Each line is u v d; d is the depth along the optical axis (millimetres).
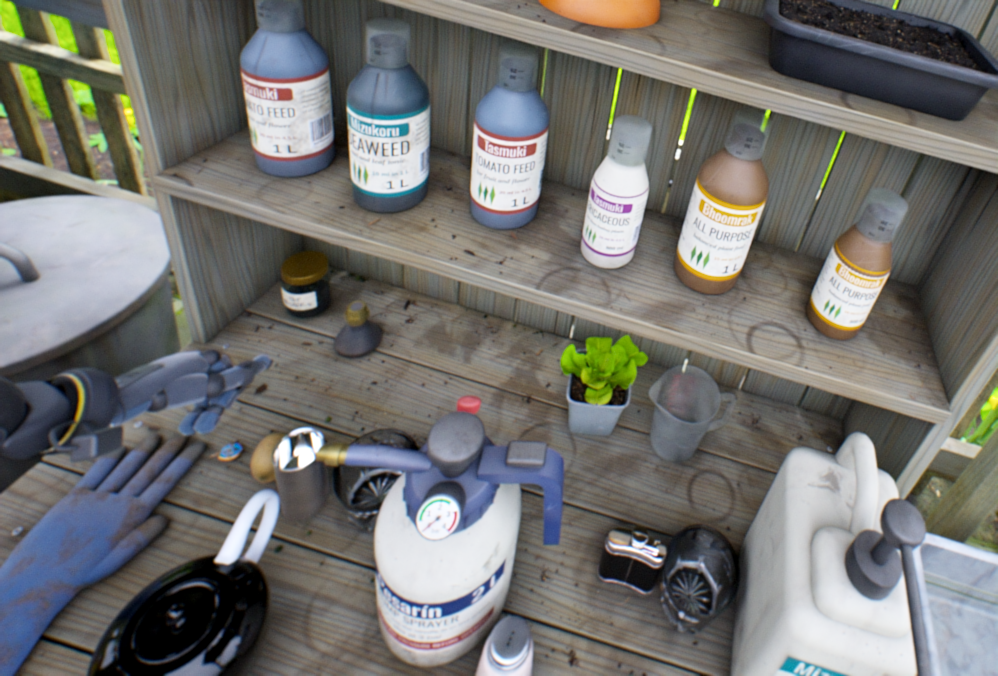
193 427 566
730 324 669
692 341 643
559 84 764
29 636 534
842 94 521
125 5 591
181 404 539
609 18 534
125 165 1674
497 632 536
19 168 1513
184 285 768
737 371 942
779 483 634
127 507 629
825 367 645
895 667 489
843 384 634
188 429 563
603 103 766
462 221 719
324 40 795
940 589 851
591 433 829
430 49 773
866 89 520
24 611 545
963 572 825
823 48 505
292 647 574
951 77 486
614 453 816
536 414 840
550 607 647
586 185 829
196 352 577
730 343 645
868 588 488
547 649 615
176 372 544
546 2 544
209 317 814
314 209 681
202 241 766
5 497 626
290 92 665
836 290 657
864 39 539
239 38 736
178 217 720
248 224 838
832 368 646
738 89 502
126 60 617
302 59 663
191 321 800
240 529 554
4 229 926
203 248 771
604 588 674
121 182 1708
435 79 793
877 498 551
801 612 501
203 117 716
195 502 660
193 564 534
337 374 827
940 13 645
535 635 623
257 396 776
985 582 826
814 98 497
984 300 627
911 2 645
